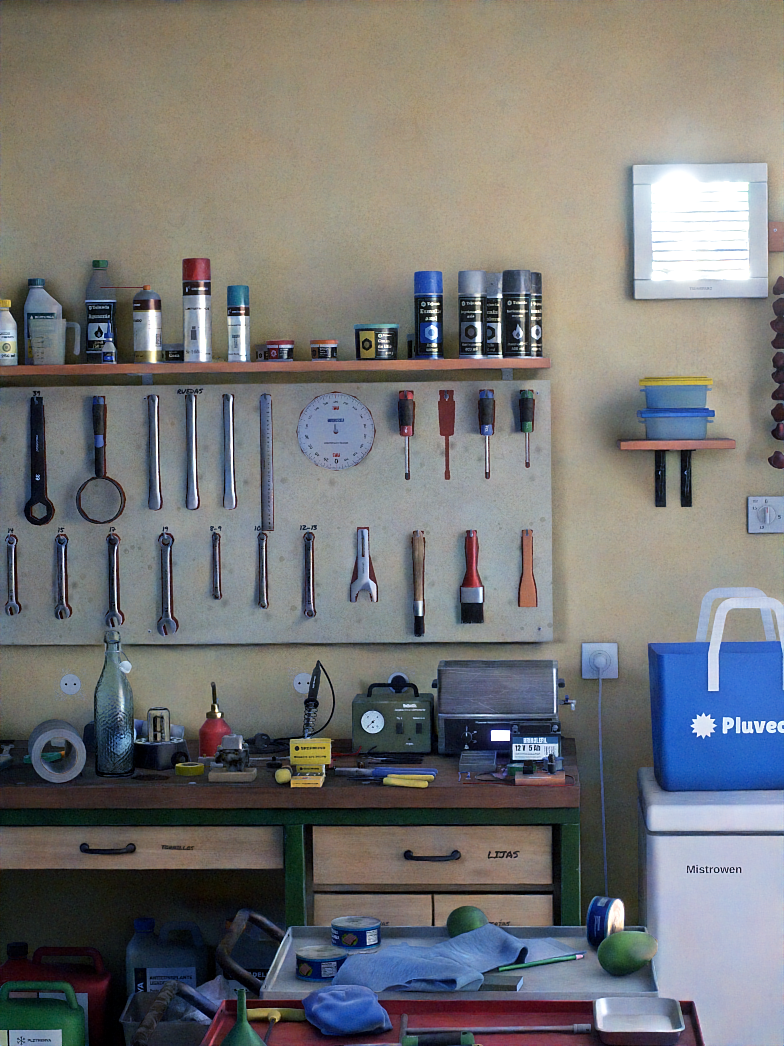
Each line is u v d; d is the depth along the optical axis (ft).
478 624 18.630
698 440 17.945
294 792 16.610
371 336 17.964
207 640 18.769
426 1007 12.131
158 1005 11.486
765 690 17.086
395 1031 11.817
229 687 18.917
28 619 18.847
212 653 18.910
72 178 18.759
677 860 16.642
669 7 18.397
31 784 16.836
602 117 18.478
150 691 18.958
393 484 18.607
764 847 16.600
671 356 18.552
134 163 18.722
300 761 16.946
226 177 18.684
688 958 16.678
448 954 13.022
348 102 18.591
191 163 18.694
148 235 18.748
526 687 17.734
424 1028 11.750
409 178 18.597
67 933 19.115
